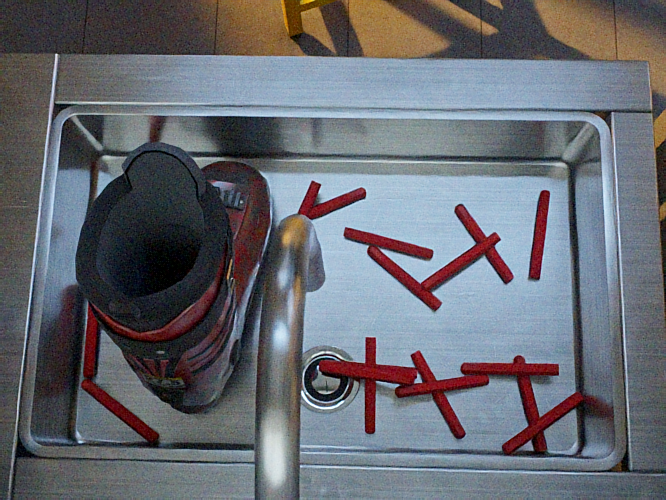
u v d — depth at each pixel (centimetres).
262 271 108.0
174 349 78.7
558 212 108.9
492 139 104.6
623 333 93.0
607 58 193.3
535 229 108.4
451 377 104.4
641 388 91.6
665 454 89.9
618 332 93.1
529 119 99.0
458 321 106.0
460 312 106.2
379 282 107.3
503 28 195.6
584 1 196.7
